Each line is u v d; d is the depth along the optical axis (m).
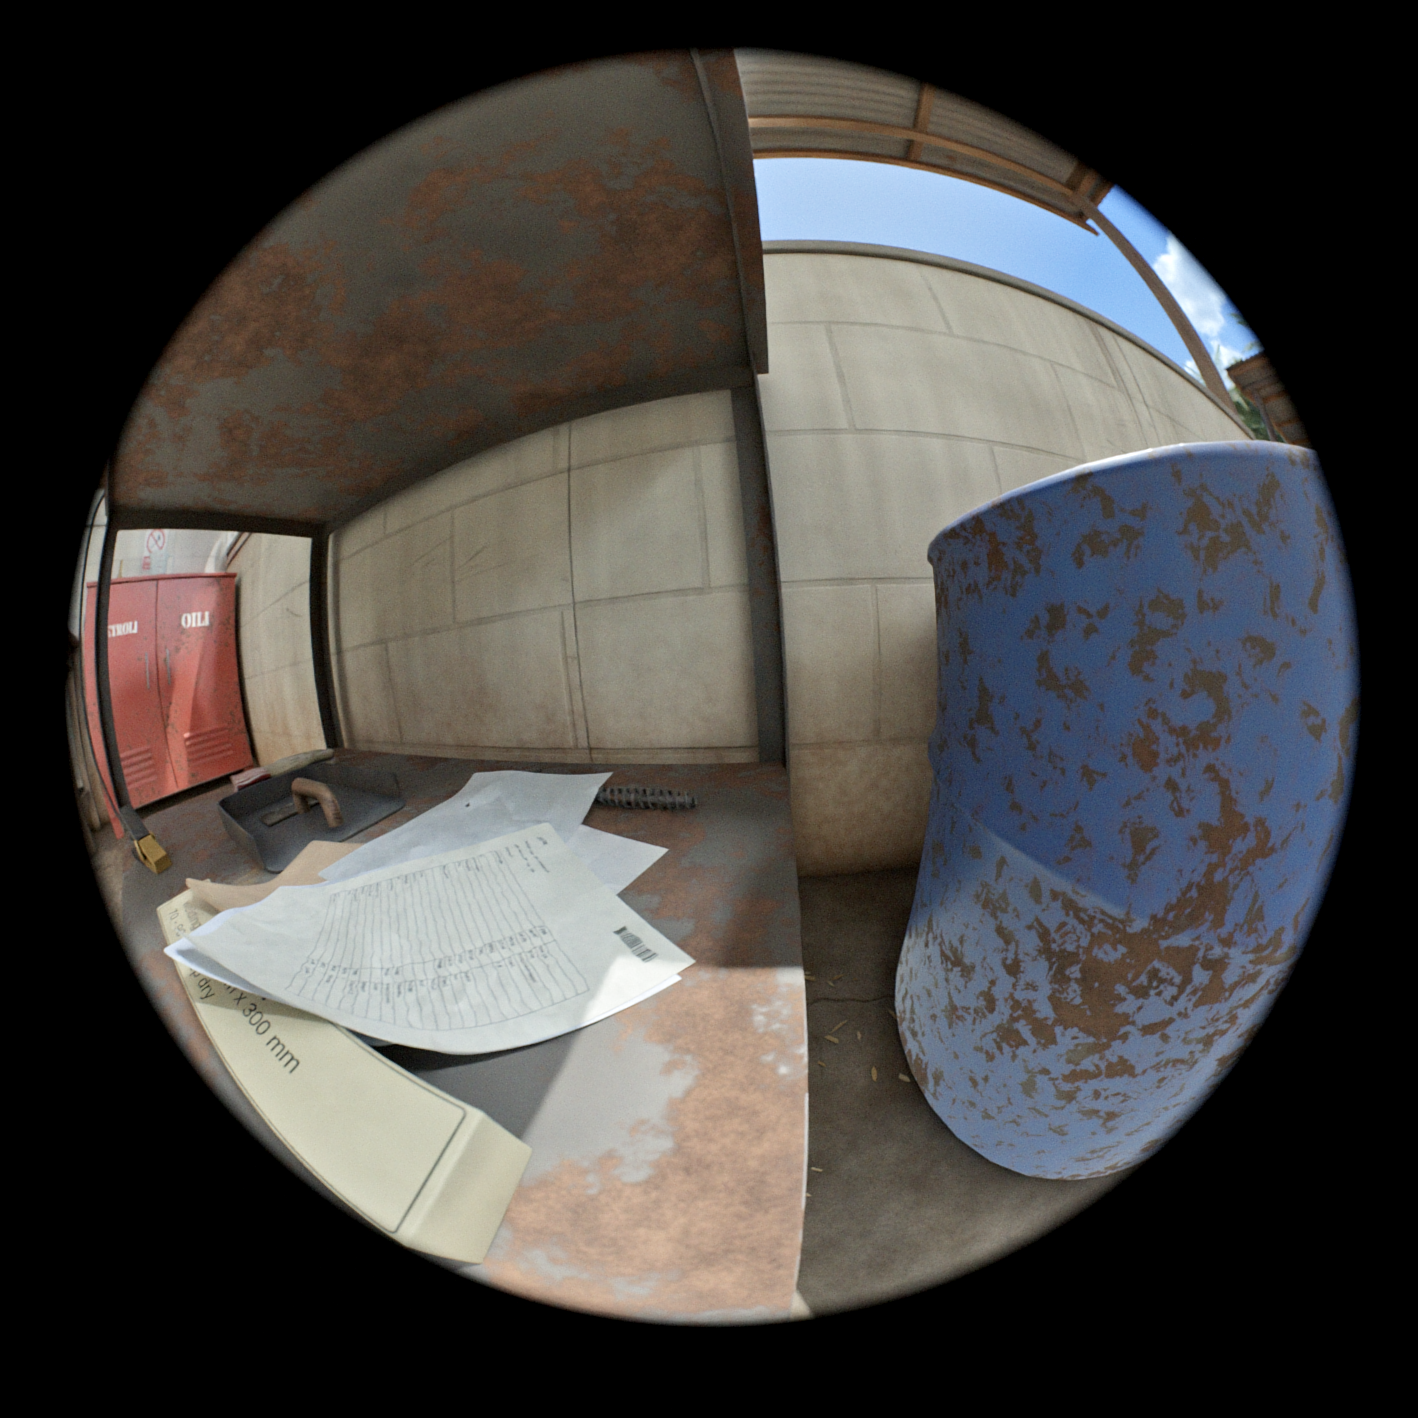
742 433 0.448
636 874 0.268
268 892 0.135
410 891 0.207
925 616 0.484
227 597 0.697
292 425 0.238
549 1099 0.085
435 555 0.580
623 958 0.179
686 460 0.498
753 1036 0.126
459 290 0.188
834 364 0.441
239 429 0.157
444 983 0.133
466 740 0.623
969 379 0.406
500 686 0.594
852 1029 0.272
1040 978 0.112
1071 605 0.115
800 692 0.526
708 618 0.529
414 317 0.196
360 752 0.620
